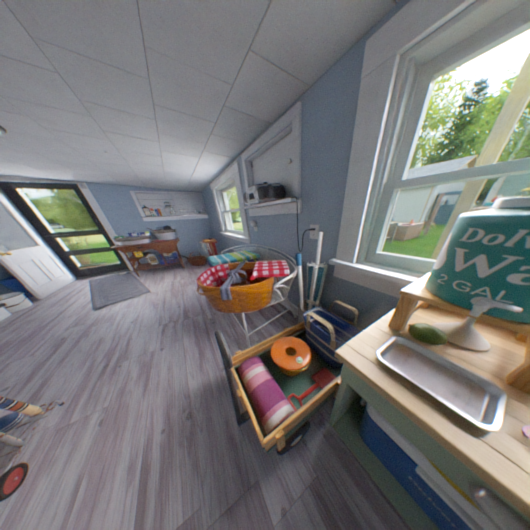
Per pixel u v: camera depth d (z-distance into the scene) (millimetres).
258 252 1654
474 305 269
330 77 604
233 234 2263
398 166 579
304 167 844
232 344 1154
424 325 390
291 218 1075
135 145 1200
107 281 2543
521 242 231
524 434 223
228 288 821
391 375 321
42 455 644
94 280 2621
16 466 575
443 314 493
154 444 658
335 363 725
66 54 543
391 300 689
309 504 504
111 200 2563
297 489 533
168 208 3084
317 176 795
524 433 224
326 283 997
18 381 961
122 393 862
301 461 592
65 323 1510
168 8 425
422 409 264
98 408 798
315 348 826
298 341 786
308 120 737
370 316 805
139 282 2428
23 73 612
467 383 297
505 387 289
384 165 563
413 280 557
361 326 875
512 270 245
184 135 1060
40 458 636
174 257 2981
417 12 385
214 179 2193
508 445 220
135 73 613
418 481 405
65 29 471
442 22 368
